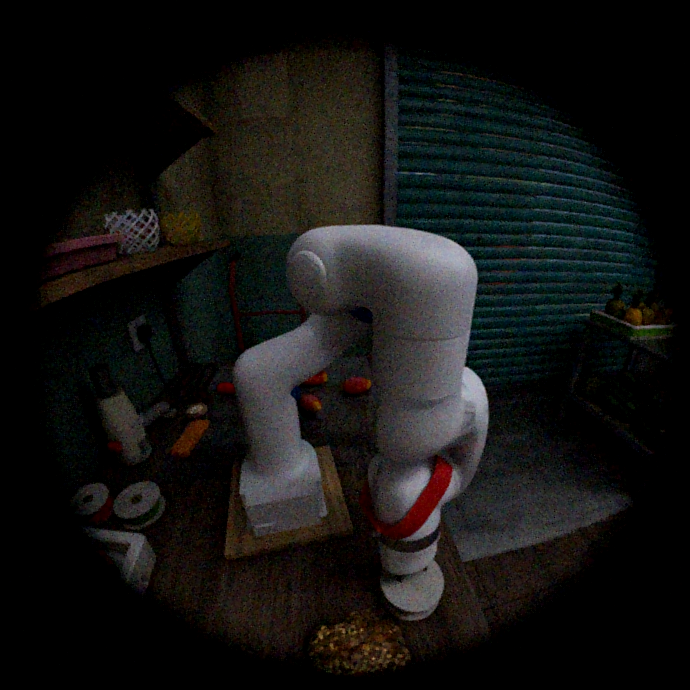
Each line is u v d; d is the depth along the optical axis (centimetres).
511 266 168.0
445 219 153.5
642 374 228.9
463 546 117.7
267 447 40.3
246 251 153.4
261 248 153.7
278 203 145.4
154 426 68.6
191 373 94.6
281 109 127.0
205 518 46.0
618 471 146.9
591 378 171.7
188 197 107.4
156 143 70.0
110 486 50.5
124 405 52.8
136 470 55.0
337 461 58.6
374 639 27.6
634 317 137.3
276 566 39.1
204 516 46.4
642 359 221.3
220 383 81.8
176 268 85.2
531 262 168.6
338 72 122.2
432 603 31.6
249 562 39.5
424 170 141.7
